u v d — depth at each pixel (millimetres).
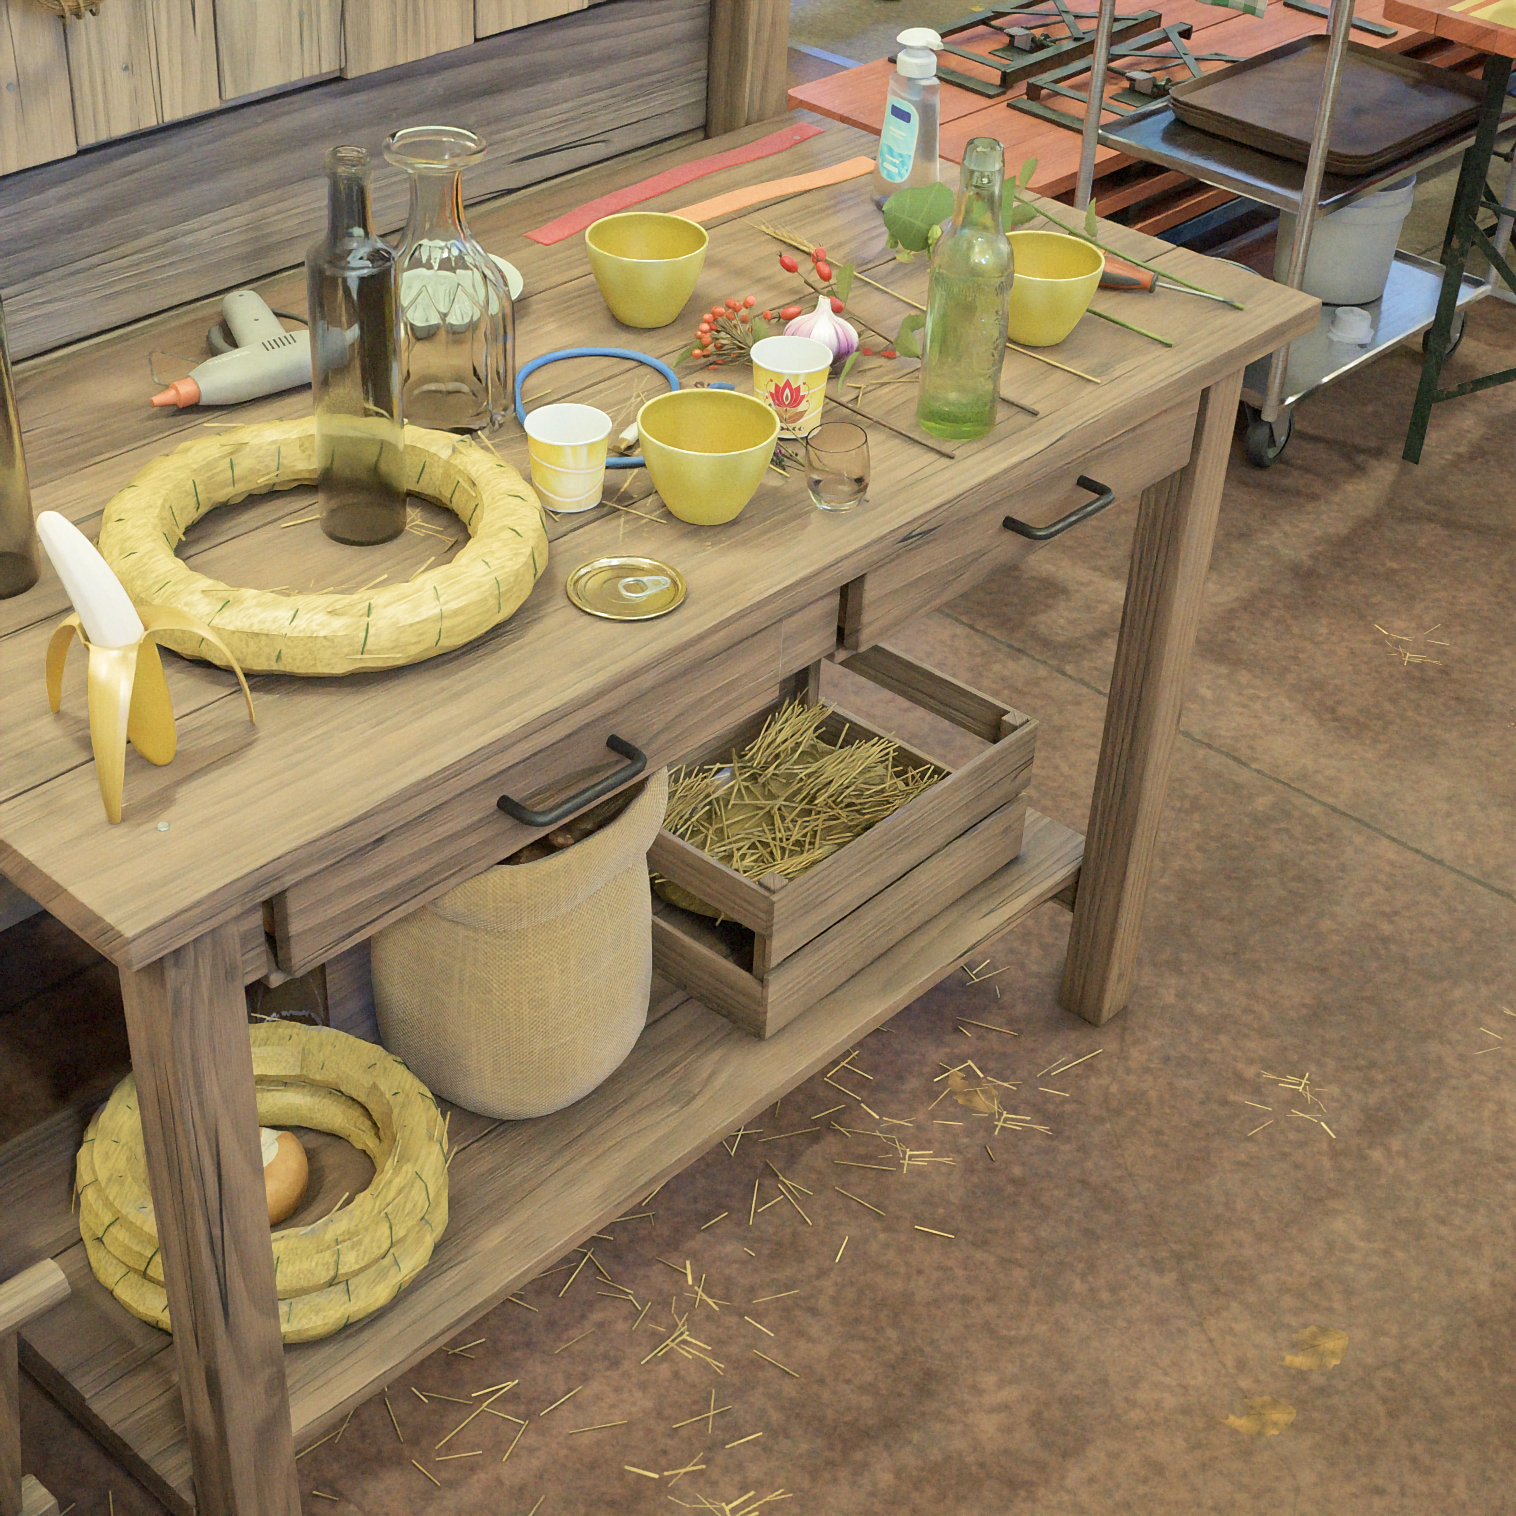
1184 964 2588
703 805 2365
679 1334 2128
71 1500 1948
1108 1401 2089
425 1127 1936
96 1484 1962
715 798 2373
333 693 1488
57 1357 1845
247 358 1788
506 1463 2003
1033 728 2335
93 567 1344
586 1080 2070
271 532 1646
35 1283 1438
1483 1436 2074
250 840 1362
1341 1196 2310
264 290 2092
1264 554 3333
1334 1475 2033
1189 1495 2009
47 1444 1992
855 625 1783
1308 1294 2203
